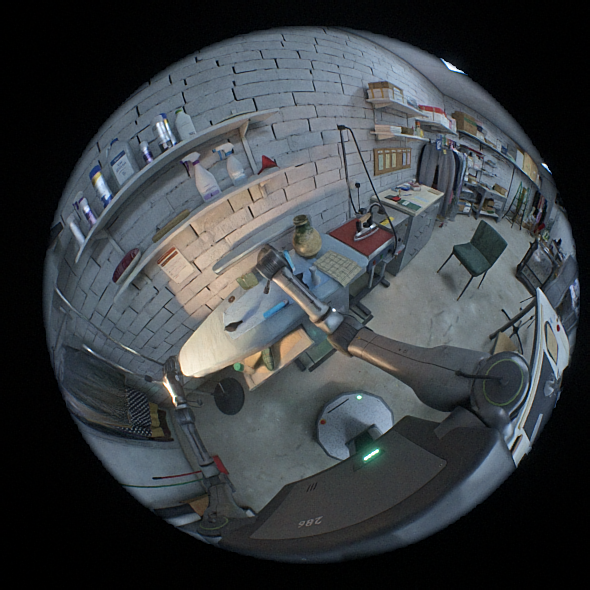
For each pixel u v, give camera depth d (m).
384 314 1.567
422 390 0.193
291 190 0.901
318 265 0.828
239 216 0.814
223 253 0.892
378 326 1.509
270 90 0.355
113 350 0.539
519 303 1.013
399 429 0.215
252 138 0.547
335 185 1.061
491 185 1.685
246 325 0.725
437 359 0.203
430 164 1.254
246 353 0.666
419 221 1.272
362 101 0.586
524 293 1.022
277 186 0.830
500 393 0.072
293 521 0.055
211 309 1.075
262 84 0.303
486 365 0.119
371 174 1.175
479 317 1.215
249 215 0.849
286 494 0.146
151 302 0.698
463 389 0.131
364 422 0.858
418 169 1.525
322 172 0.928
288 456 0.940
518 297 1.061
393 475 0.093
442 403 0.153
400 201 1.196
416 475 0.068
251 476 0.802
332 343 0.463
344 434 0.834
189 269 0.787
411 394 1.065
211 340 0.712
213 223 0.741
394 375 0.276
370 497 0.071
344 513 0.056
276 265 0.445
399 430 0.211
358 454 0.217
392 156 1.115
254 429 1.125
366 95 0.542
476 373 0.130
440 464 0.059
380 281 1.737
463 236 1.975
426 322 1.399
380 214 1.083
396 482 0.076
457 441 0.071
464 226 2.125
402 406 1.028
